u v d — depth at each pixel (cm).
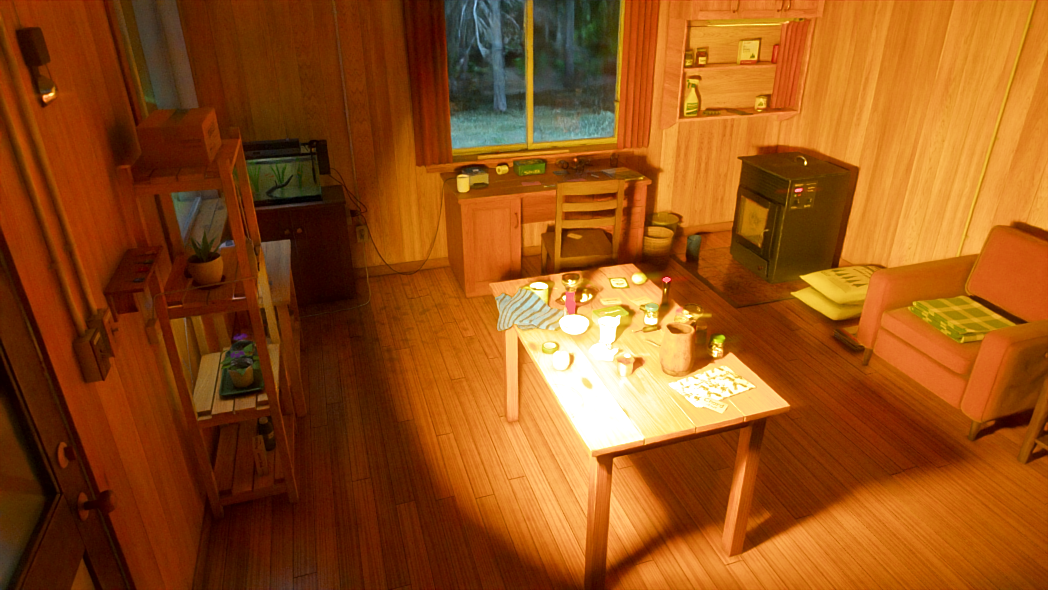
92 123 203.4
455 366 382.3
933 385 336.6
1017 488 296.5
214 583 248.5
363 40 423.3
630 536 270.2
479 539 268.3
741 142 548.3
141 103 292.4
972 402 314.4
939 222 422.0
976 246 400.0
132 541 186.5
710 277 490.0
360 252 480.9
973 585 250.0
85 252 182.5
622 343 263.4
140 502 197.5
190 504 252.3
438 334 414.8
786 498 289.9
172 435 241.4
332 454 313.6
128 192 214.8
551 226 523.0
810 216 461.5
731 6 462.3
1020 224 372.7
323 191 439.3
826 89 498.7
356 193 460.1
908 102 431.7
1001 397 308.9
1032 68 354.9
